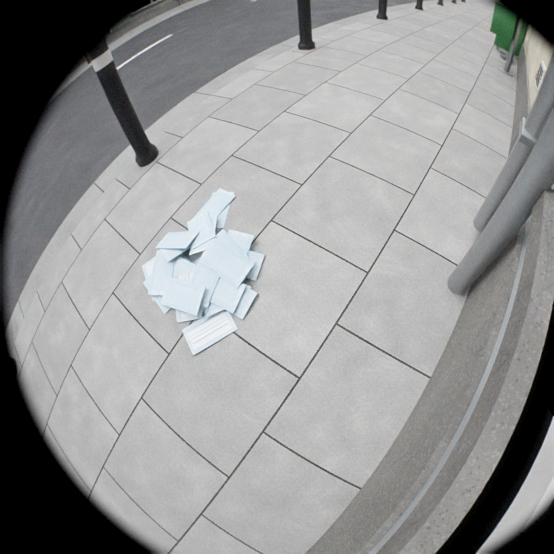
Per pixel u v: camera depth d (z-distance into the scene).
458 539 0.219
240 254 1.000
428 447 0.490
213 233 1.021
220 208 1.116
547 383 0.303
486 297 0.702
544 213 0.428
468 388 0.496
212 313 0.922
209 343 0.893
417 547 0.223
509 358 0.335
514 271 0.598
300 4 1.435
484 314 0.649
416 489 0.416
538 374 0.311
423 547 0.221
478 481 0.258
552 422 0.274
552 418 0.279
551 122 0.344
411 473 0.470
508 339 0.372
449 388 0.605
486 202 0.884
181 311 0.934
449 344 0.843
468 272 0.821
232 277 0.949
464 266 0.825
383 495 0.508
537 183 0.450
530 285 0.377
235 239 1.024
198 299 0.908
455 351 0.735
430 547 0.220
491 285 0.705
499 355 0.376
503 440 0.279
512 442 0.275
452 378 0.628
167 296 0.938
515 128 1.266
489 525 0.221
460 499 0.250
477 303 0.764
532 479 0.231
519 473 0.252
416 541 0.228
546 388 0.300
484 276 0.828
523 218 0.548
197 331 0.909
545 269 0.379
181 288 0.934
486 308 0.656
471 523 0.229
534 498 0.197
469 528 0.226
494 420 0.292
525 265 0.435
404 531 0.261
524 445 0.270
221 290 0.939
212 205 1.126
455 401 0.519
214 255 0.968
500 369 0.346
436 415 0.574
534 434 0.274
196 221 1.086
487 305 0.659
